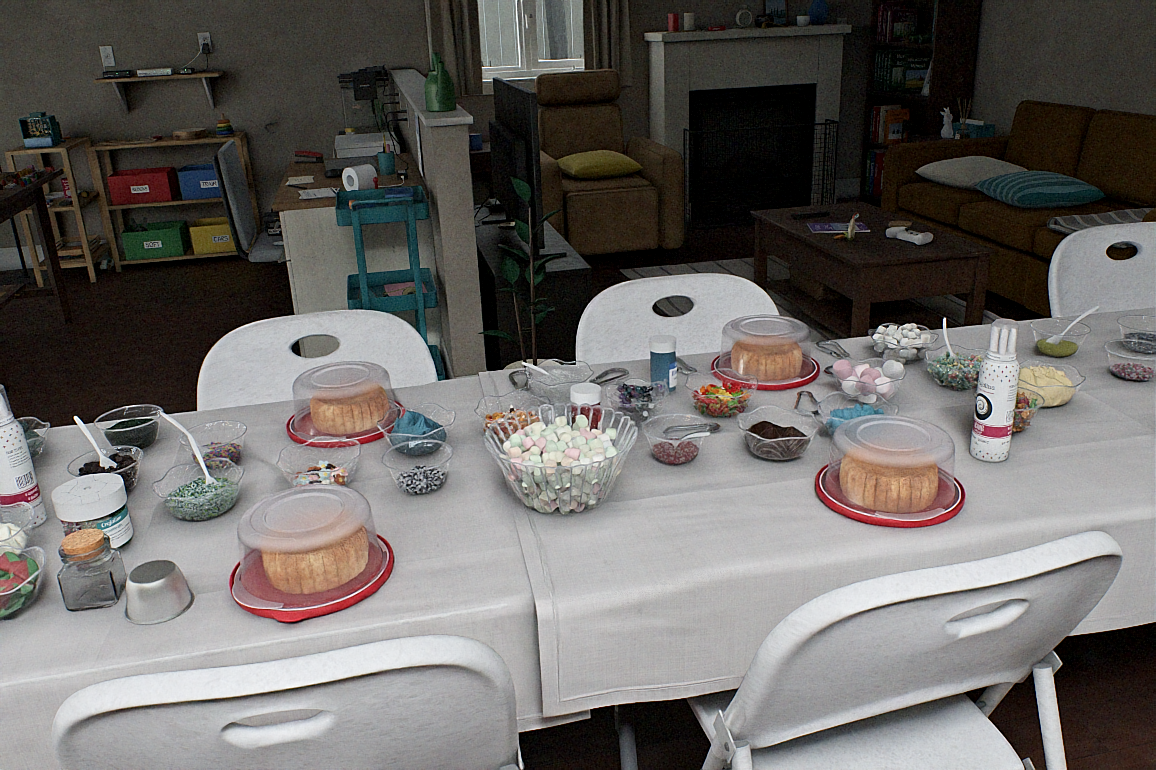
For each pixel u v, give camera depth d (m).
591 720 2.020
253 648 1.091
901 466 1.337
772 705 1.111
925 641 1.036
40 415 3.741
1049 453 1.452
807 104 6.429
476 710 1.018
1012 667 1.218
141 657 1.073
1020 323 2.021
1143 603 1.351
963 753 1.313
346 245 3.798
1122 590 1.334
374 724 0.958
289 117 6.105
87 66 5.760
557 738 1.974
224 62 5.914
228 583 1.207
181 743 0.919
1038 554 1.010
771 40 6.250
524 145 3.556
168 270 5.863
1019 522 1.268
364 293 3.406
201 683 0.870
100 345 4.534
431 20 5.969
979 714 1.373
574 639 1.153
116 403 3.827
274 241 4.325
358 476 1.474
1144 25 4.608
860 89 6.864
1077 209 4.419
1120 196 4.464
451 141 3.260
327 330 1.948
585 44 6.260
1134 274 2.394
